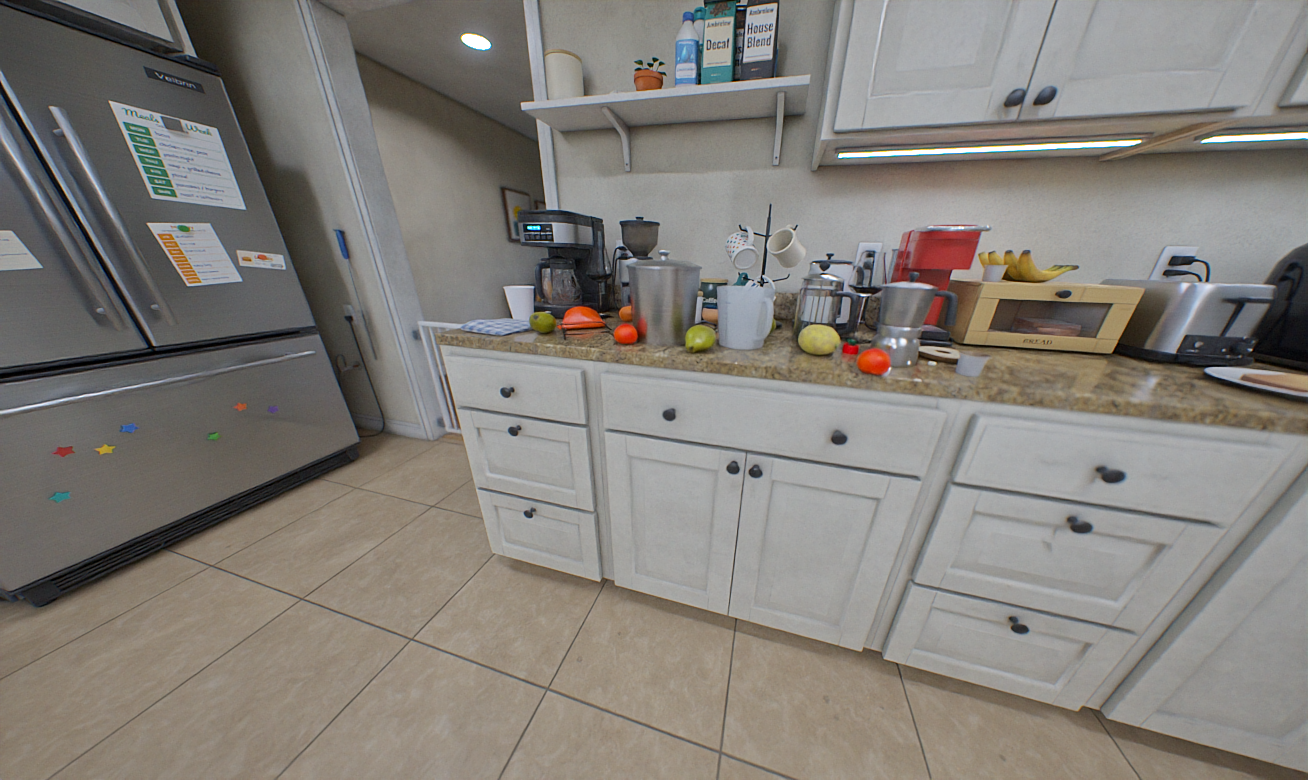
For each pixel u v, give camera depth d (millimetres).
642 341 845
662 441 813
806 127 1052
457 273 3142
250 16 1389
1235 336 727
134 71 1063
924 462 668
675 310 801
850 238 1127
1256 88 606
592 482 934
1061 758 782
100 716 812
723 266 1261
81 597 1083
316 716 821
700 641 1003
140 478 1161
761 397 708
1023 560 689
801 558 831
